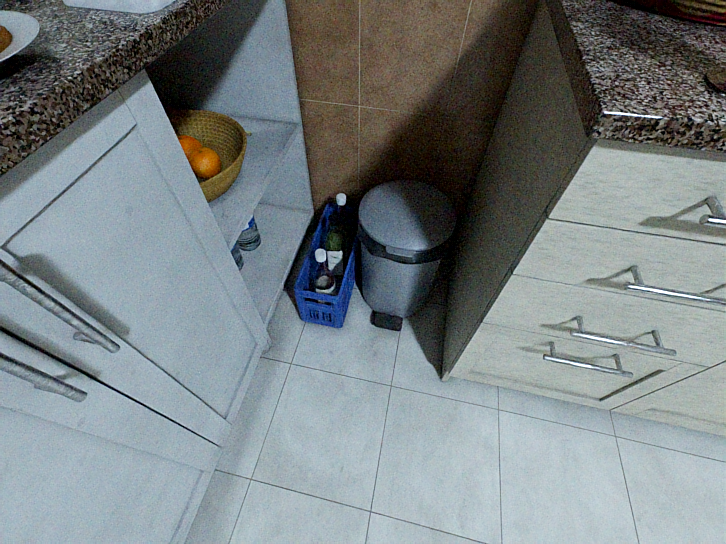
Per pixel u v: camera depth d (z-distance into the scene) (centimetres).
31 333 35.2
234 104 103.1
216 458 83.3
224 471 92.0
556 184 45.1
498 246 68.1
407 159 107.8
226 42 89.2
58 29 38.5
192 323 64.4
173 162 50.6
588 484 90.6
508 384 92.9
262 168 90.5
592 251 49.5
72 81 32.0
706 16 44.4
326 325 115.8
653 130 33.3
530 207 53.5
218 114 89.3
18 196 31.9
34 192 33.1
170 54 95.2
